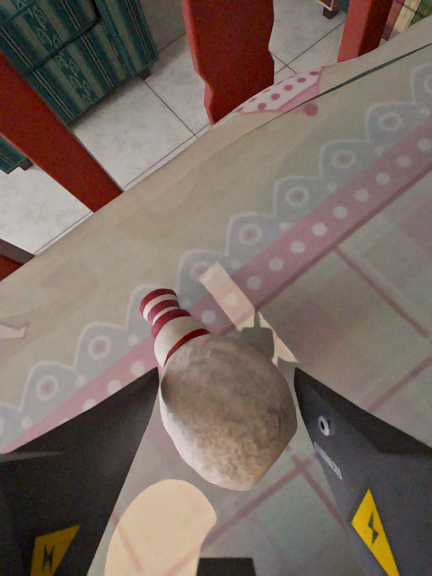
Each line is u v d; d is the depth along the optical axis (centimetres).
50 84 102.2
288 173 20.2
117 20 99.3
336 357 16.6
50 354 19.2
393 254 17.7
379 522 6.3
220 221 19.9
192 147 21.5
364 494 6.9
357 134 20.2
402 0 92.6
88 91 112.2
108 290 19.7
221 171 20.7
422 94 20.2
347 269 17.8
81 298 19.8
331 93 21.3
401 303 16.9
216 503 15.6
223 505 15.5
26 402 18.6
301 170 20.1
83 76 107.1
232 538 15.1
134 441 9.4
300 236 18.8
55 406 18.2
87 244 20.5
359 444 7.0
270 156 20.7
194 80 123.3
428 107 19.9
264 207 19.8
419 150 19.2
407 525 5.5
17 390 18.9
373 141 19.9
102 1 92.6
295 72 116.6
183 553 15.2
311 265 18.2
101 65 108.3
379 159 19.5
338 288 17.6
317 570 14.2
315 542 14.5
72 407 18.1
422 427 15.1
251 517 15.2
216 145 21.1
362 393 15.9
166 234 20.1
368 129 20.2
